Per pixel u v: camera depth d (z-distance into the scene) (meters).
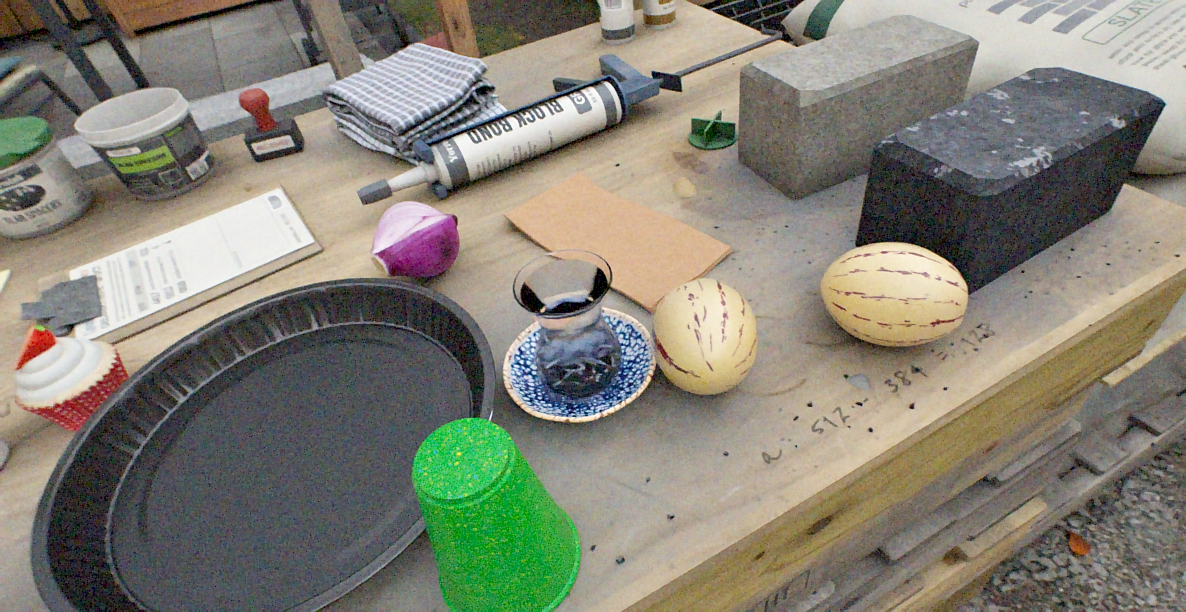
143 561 0.399
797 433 0.414
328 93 0.766
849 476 0.395
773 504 0.380
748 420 0.426
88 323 0.578
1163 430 1.099
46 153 0.694
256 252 0.631
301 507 0.414
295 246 0.630
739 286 0.523
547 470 0.416
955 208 0.438
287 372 0.507
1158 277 0.476
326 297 0.536
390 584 0.372
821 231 0.561
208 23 4.003
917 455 0.462
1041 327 0.454
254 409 0.482
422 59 0.780
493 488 0.292
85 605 0.355
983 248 0.451
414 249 0.530
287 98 1.057
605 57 0.842
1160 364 0.988
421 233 0.528
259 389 0.496
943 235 0.457
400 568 0.378
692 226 0.589
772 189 0.617
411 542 0.354
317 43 3.485
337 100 0.754
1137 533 1.097
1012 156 0.436
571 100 0.694
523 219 0.609
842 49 0.592
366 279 0.534
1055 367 0.500
